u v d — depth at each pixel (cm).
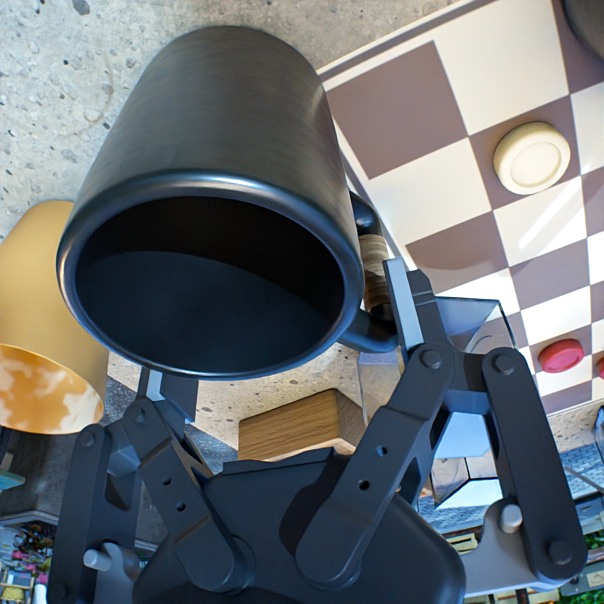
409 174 21.6
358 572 9.6
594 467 262.1
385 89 18.3
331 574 9.0
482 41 16.6
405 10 15.8
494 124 19.5
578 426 46.9
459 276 27.3
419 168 21.4
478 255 26.0
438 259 26.1
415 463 11.7
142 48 16.5
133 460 14.7
